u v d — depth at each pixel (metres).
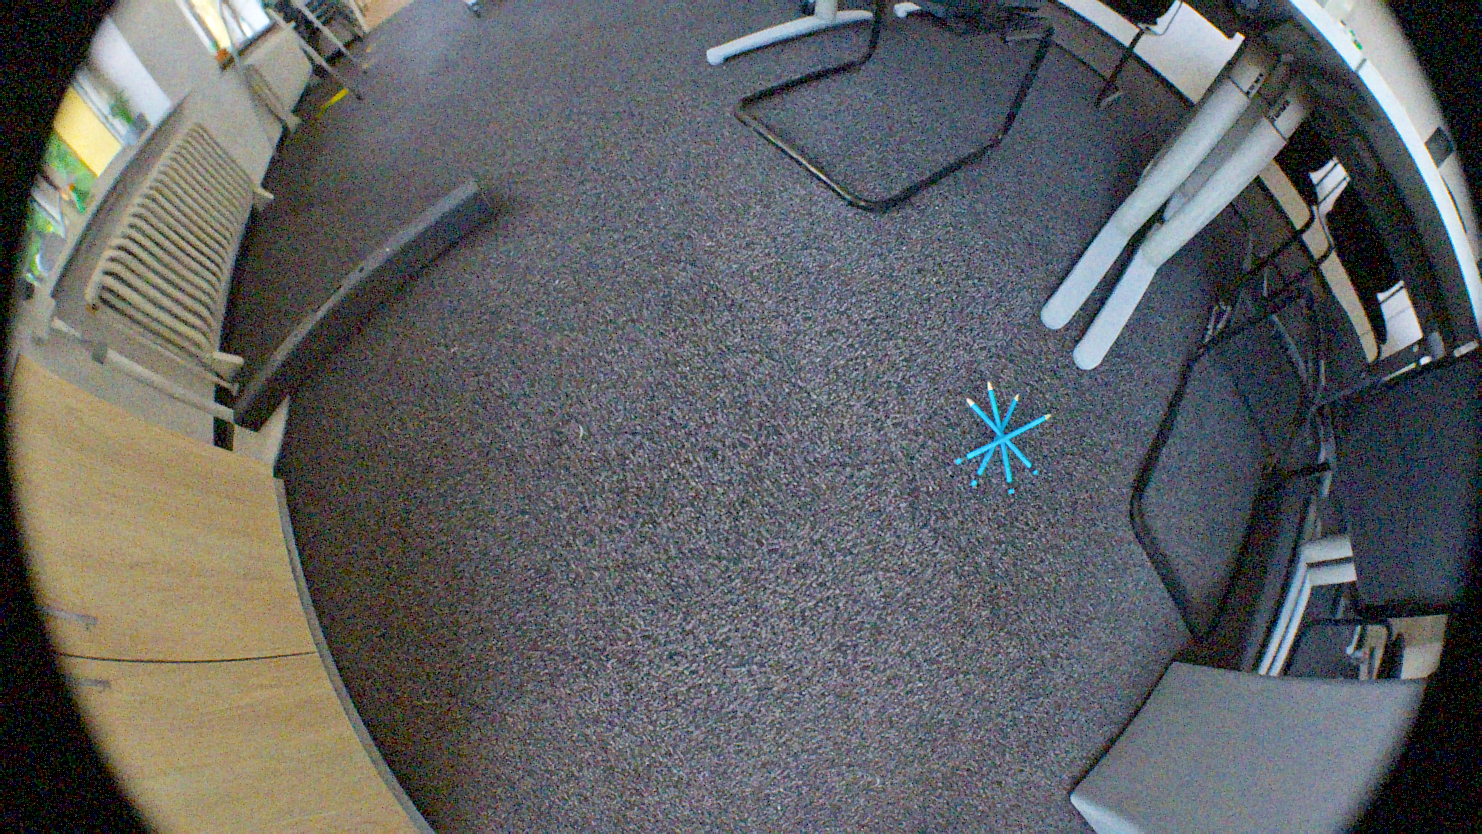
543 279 0.723
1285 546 0.469
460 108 0.985
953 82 0.958
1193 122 0.401
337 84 1.423
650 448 0.618
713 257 0.728
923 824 0.401
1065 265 0.730
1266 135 0.255
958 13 0.400
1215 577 0.487
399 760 0.409
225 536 0.327
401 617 0.515
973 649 0.506
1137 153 0.918
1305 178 0.367
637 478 0.603
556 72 1.004
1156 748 0.305
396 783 0.381
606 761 0.455
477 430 0.628
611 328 0.685
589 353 0.670
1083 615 0.506
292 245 0.850
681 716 0.486
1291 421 0.489
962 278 0.712
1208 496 0.550
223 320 0.702
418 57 1.269
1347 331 0.175
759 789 0.443
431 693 0.472
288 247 0.850
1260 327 0.565
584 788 0.435
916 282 0.708
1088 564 0.535
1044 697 0.464
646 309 0.695
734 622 0.535
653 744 0.469
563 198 0.793
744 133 0.846
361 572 0.536
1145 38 1.142
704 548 0.570
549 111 0.920
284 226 0.901
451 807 0.387
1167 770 0.248
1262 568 0.467
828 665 0.511
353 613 0.506
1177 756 0.254
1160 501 0.558
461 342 0.685
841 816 0.419
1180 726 0.298
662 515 0.586
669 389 0.648
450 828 0.365
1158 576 0.510
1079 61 1.135
